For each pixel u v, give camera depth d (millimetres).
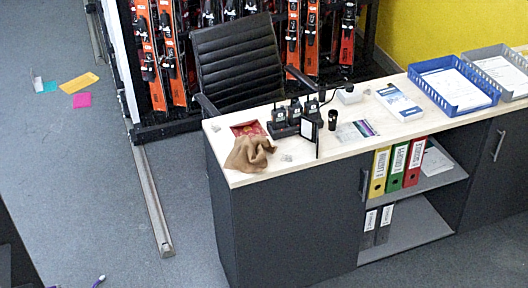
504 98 2259
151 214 3029
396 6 3893
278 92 3068
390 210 2538
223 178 2055
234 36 2820
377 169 2295
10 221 2306
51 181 3264
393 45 4068
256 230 2155
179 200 3110
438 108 2251
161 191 3171
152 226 2960
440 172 2517
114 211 3057
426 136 2276
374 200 2394
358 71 3939
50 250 2849
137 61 3337
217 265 2747
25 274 2525
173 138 3547
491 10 2958
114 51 3763
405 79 2425
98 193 3173
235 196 1995
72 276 2715
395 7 3909
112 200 3125
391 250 2663
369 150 2099
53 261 2791
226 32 2802
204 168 3314
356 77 3858
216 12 3219
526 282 2598
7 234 2343
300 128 2108
